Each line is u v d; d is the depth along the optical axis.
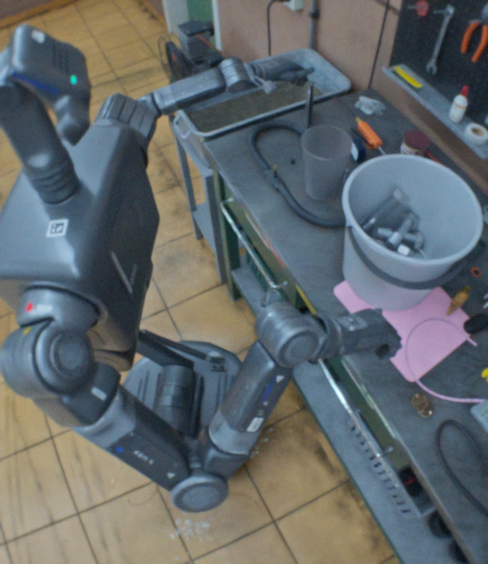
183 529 1.547
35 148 0.509
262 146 1.278
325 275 1.046
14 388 0.525
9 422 1.775
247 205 1.165
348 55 1.487
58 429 1.759
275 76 1.112
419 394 0.882
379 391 0.897
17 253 0.542
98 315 0.604
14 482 1.640
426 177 0.921
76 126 0.428
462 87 1.066
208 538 1.528
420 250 1.056
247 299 1.764
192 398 1.522
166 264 2.162
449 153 1.258
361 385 0.929
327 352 0.627
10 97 0.425
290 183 1.199
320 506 1.573
